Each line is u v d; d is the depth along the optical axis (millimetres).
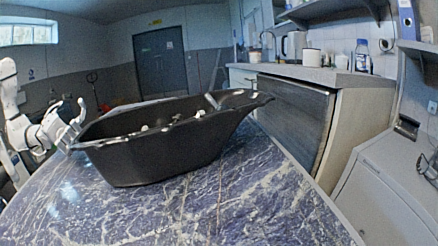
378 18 307
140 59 3829
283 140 594
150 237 136
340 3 445
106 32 3183
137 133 175
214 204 192
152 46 3749
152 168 212
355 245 75
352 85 290
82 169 254
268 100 270
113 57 3534
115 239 120
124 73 3783
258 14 1727
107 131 265
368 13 359
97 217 146
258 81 795
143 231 143
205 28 3675
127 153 183
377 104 341
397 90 330
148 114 317
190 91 4296
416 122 165
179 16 3437
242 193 207
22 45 581
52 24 1194
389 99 352
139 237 132
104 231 126
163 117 335
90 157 169
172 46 3847
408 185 93
